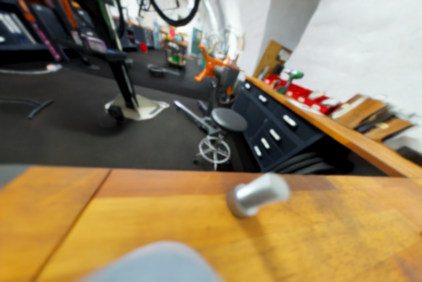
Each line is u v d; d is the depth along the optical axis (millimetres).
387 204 196
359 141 535
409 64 652
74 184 84
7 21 1287
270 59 2375
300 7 1766
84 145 873
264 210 116
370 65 799
